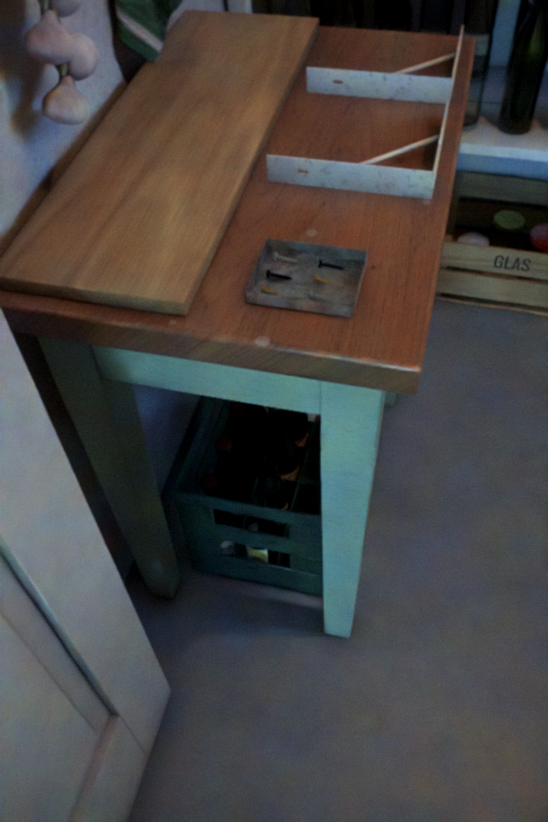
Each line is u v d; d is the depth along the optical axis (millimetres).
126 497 1024
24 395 585
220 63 958
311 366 663
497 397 1536
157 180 794
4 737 659
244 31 1014
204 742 1129
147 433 1293
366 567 1304
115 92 962
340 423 773
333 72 908
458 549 1319
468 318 1686
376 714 1145
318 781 1088
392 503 1385
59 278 699
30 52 687
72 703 802
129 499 1026
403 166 824
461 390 1552
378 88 910
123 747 981
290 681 1183
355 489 864
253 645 1223
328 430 788
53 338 727
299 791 1081
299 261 726
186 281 688
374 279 706
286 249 734
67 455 1002
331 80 917
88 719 874
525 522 1348
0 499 576
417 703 1153
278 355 663
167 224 744
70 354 797
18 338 833
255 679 1187
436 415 1513
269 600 1272
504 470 1421
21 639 662
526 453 1444
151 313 689
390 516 1367
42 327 716
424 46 1003
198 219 748
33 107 785
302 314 680
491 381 1564
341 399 743
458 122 877
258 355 669
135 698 996
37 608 697
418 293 691
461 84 934
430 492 1397
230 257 736
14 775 690
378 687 1171
